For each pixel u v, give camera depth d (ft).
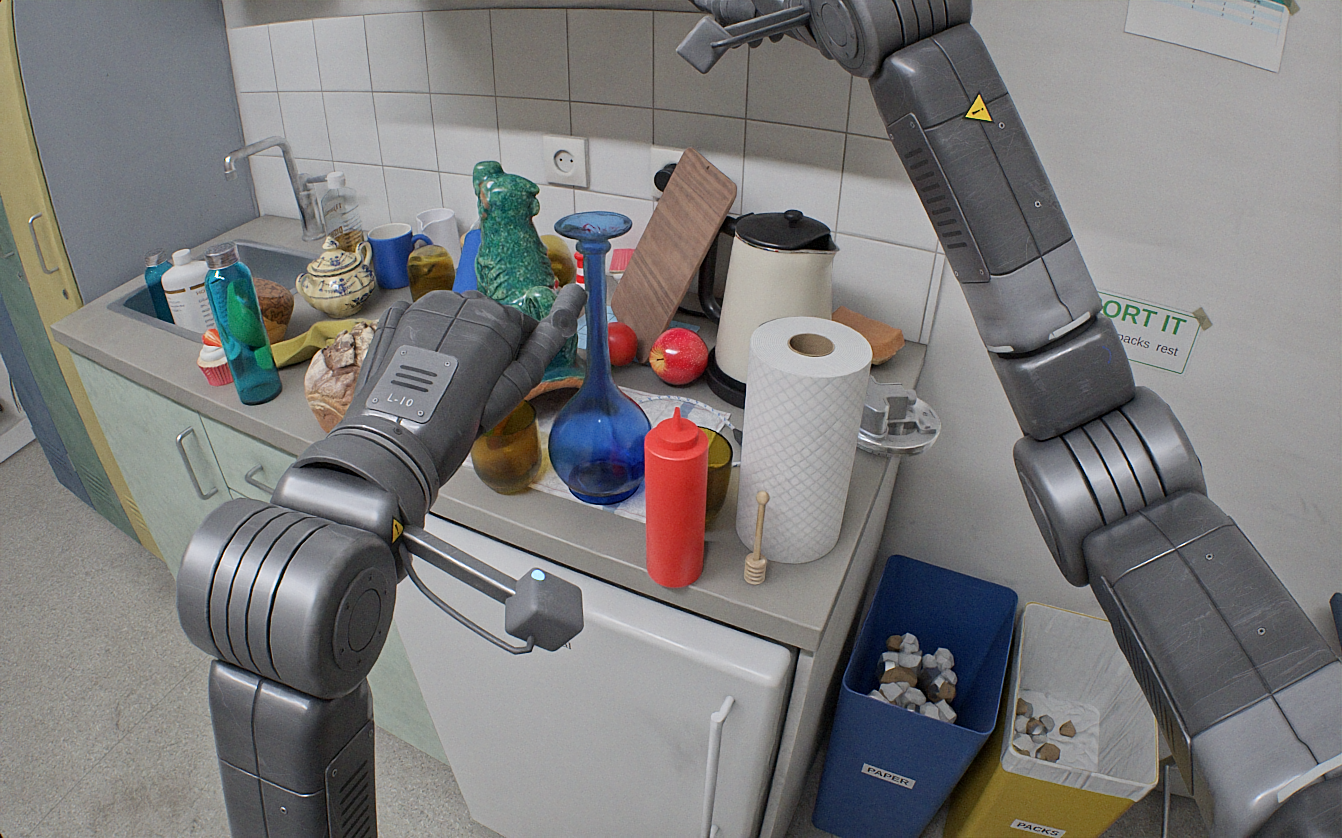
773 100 3.356
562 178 4.031
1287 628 0.797
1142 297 3.075
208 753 4.673
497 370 1.226
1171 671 0.873
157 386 3.446
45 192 3.720
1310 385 2.850
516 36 3.719
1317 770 0.620
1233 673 0.803
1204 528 1.006
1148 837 4.169
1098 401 1.246
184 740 4.732
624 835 3.413
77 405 5.077
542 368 1.318
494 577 0.984
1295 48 2.221
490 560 2.681
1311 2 2.084
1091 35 2.621
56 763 4.350
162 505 4.514
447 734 3.671
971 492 4.013
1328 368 2.768
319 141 4.717
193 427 3.610
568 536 2.541
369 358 1.219
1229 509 3.344
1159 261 2.958
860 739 3.700
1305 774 0.628
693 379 3.260
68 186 3.855
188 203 4.782
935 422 3.011
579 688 2.783
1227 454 3.218
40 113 3.503
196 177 4.779
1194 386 3.149
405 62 4.093
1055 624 3.958
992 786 3.409
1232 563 0.926
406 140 4.397
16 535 6.334
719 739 2.317
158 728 4.780
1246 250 2.737
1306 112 2.324
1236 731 0.742
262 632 0.806
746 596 2.327
